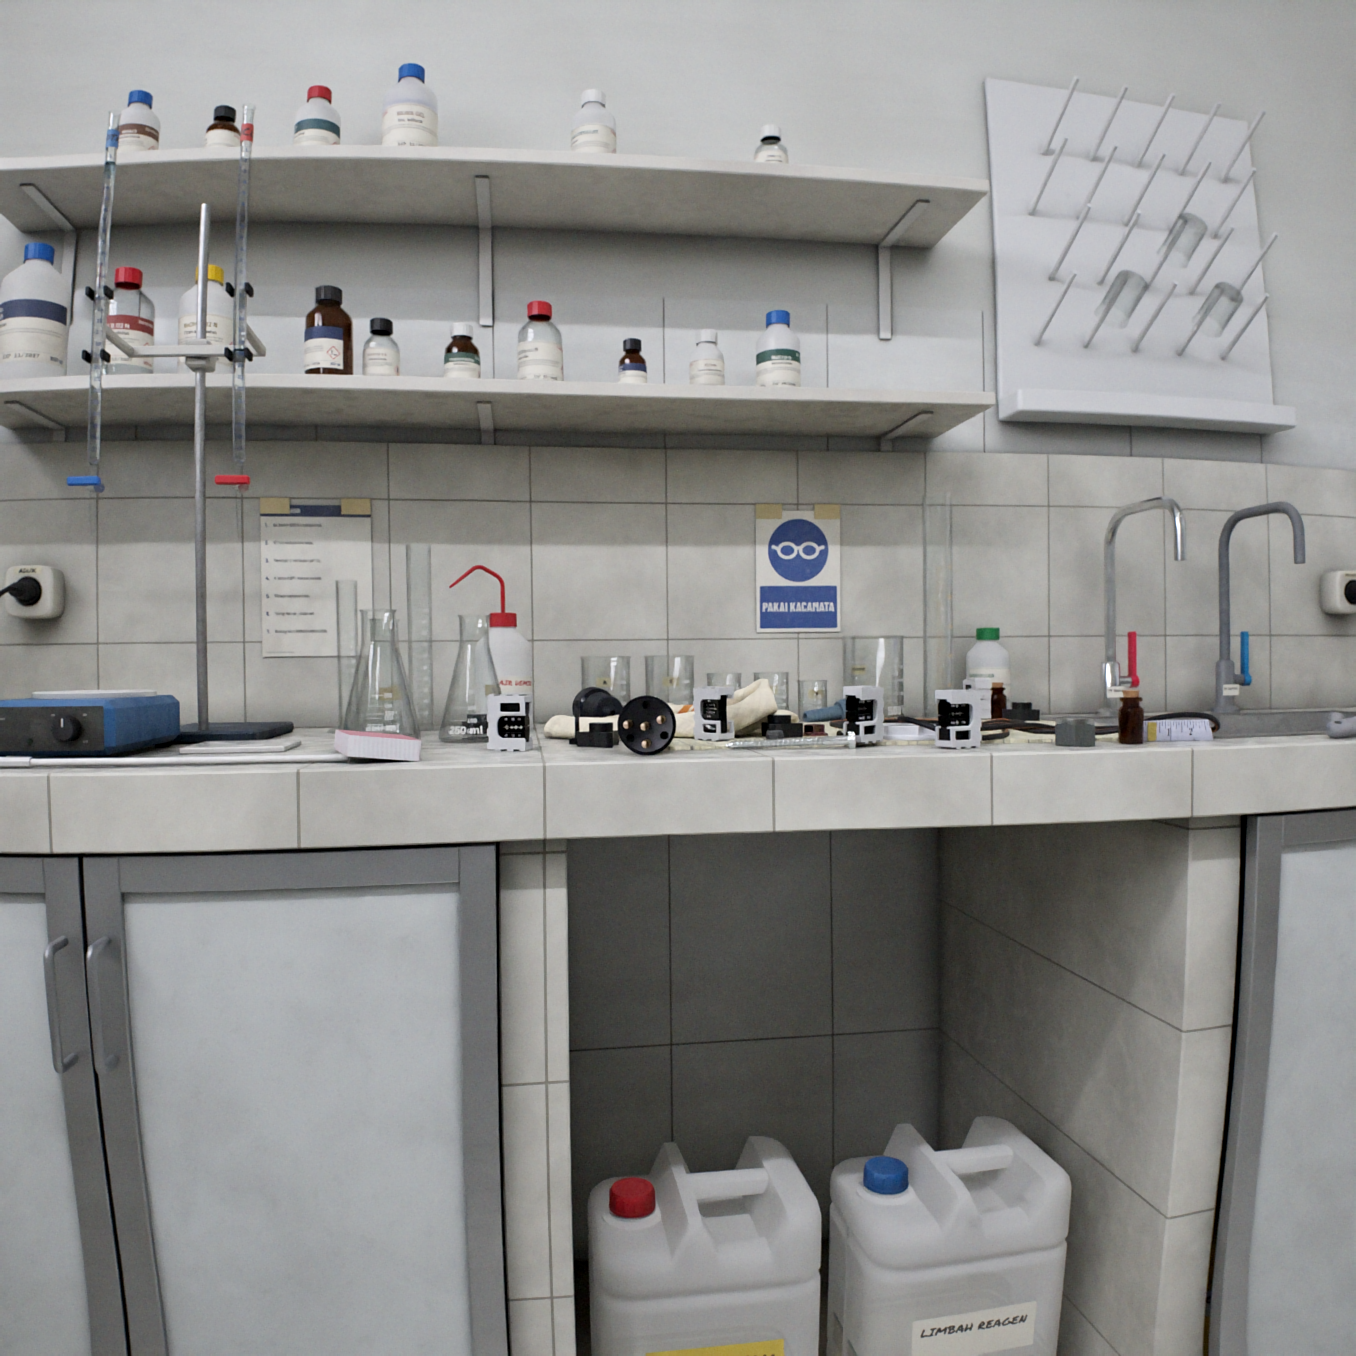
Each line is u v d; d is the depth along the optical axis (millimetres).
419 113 1312
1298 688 1629
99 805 802
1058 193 1557
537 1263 884
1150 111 1580
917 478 1535
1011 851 1323
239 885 826
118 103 1378
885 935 1548
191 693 1398
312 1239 843
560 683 1466
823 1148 1539
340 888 844
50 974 772
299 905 839
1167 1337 972
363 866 839
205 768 845
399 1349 854
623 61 1477
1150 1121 1013
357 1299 849
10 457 1359
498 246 1457
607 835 857
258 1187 837
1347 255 1651
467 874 851
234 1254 834
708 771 868
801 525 1509
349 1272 848
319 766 853
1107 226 1569
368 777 830
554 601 1464
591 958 1487
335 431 1429
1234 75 1618
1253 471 1613
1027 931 1283
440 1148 857
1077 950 1166
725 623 1498
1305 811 967
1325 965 973
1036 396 1493
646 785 861
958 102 1548
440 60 1441
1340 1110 980
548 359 1350
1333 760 952
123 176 1229
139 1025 823
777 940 1525
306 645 1416
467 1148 853
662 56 1485
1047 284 1556
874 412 1381
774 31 1507
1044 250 1555
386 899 849
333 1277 846
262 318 1414
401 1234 854
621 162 1279
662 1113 1504
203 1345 830
